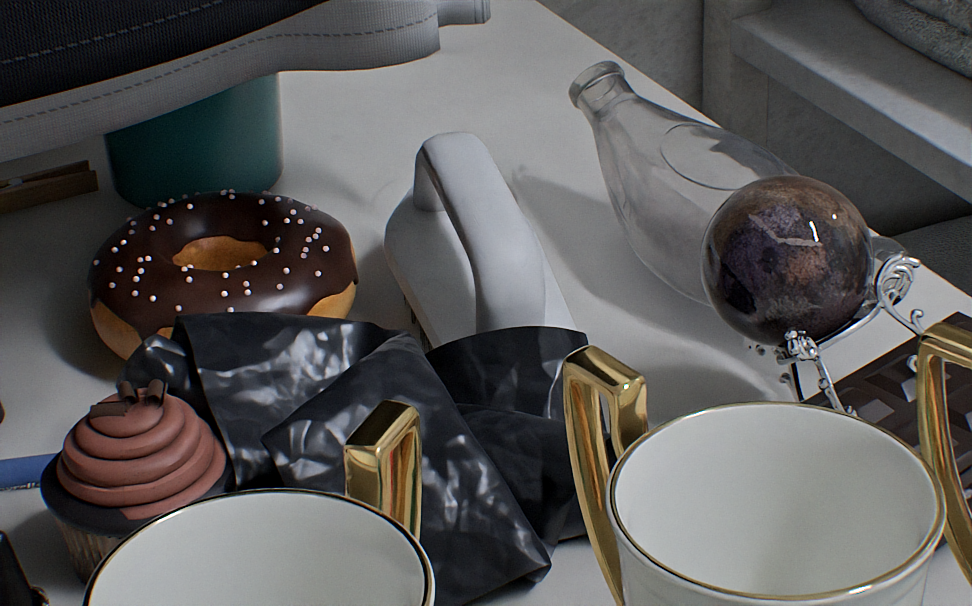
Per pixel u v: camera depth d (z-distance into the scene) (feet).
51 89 2.305
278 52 2.832
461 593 2.354
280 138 3.212
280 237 2.840
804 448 2.020
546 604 2.409
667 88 4.145
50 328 2.922
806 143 4.381
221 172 3.128
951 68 3.758
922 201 4.615
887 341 2.826
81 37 2.293
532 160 3.271
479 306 2.588
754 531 2.068
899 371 2.590
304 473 2.348
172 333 2.681
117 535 2.363
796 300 2.474
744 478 2.042
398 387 2.413
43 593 2.276
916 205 4.611
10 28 2.251
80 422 2.425
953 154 3.520
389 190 3.208
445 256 2.802
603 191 3.184
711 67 4.077
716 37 4.033
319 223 2.864
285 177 3.253
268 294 2.743
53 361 2.854
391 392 2.406
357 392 2.396
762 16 3.981
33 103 2.662
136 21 2.318
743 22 3.963
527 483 2.446
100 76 2.325
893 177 4.542
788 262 2.465
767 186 2.517
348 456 1.931
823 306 2.484
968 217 4.452
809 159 4.404
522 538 2.362
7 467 2.606
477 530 2.363
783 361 2.544
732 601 1.791
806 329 2.502
